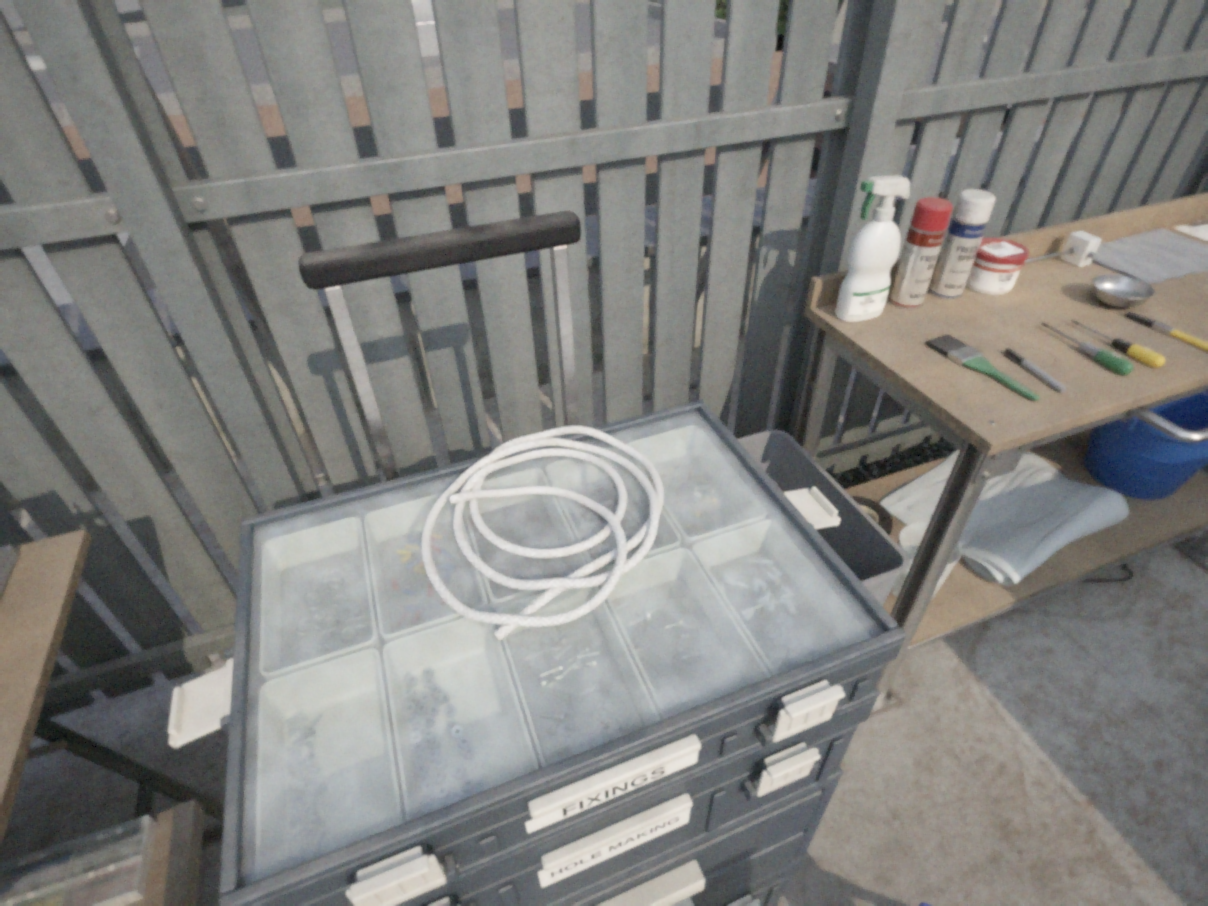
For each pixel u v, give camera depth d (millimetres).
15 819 1362
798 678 538
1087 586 1749
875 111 1176
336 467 1313
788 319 2831
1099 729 1452
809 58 1167
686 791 594
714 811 642
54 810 1374
